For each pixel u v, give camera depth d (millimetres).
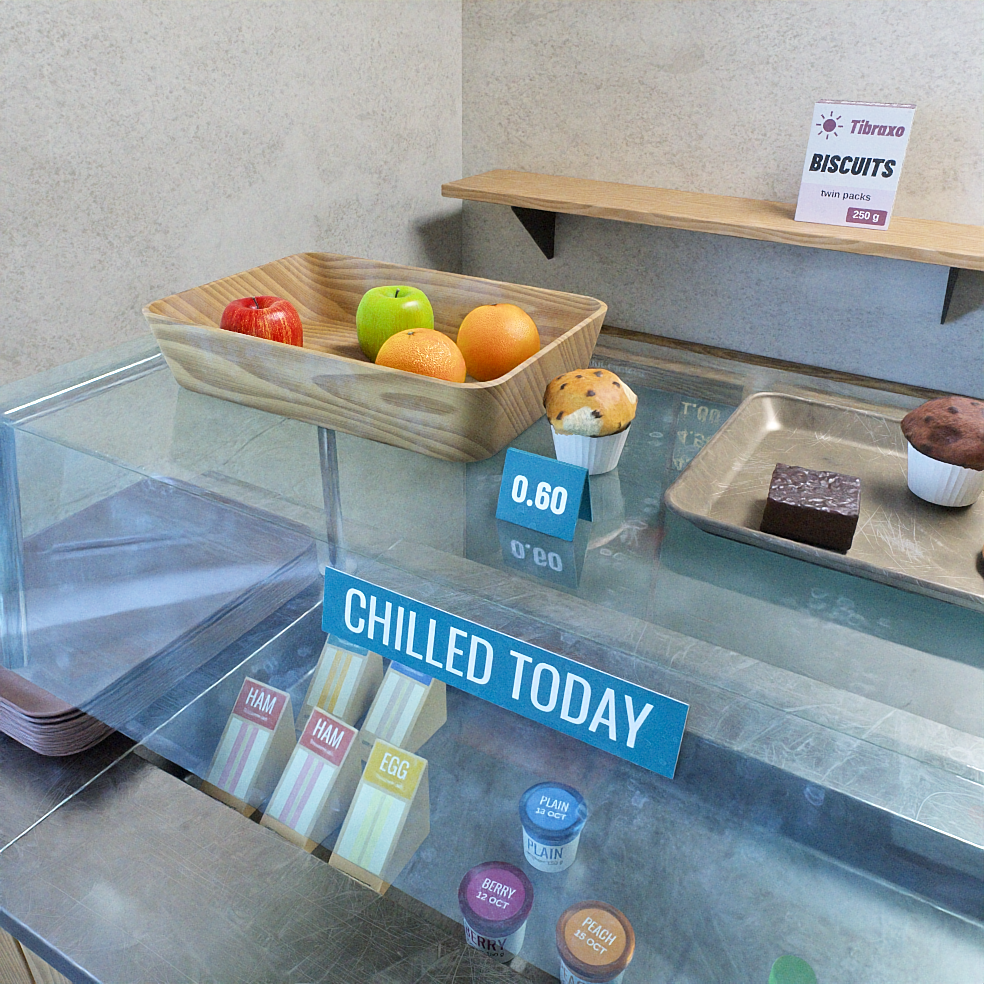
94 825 914
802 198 1591
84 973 778
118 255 1353
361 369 670
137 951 795
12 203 1191
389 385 665
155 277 1423
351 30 1659
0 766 981
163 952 795
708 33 1703
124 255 1363
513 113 1975
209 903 838
